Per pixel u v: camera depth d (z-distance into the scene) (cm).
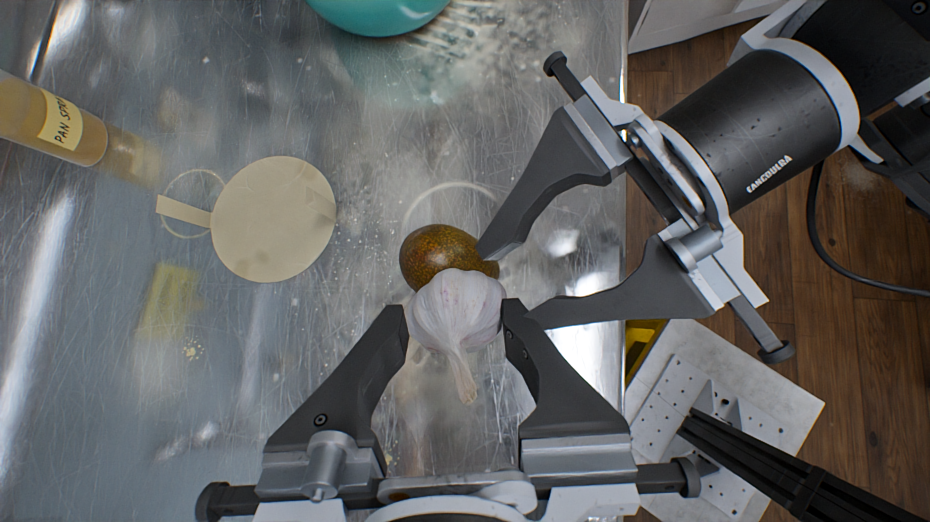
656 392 73.0
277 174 41.4
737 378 73.1
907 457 108.8
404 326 20.2
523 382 35.6
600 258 37.0
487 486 11.6
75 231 42.5
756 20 136.0
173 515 36.2
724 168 14.6
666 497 70.6
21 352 40.5
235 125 43.1
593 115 18.1
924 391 111.3
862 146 17.5
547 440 13.7
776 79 14.0
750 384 72.7
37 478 38.0
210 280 40.1
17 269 42.3
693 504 70.0
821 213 122.5
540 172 18.8
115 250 41.7
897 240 119.1
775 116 13.9
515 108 40.5
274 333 38.5
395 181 40.3
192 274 40.4
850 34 14.0
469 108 41.0
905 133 17.7
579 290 36.6
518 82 41.0
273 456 13.7
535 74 41.0
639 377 74.6
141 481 37.0
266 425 36.9
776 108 13.9
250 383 37.8
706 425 66.2
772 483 47.6
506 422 35.1
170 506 36.4
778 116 13.9
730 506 68.6
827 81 13.4
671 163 16.1
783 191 124.7
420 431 35.6
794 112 13.8
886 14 13.2
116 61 46.1
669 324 75.9
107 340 39.9
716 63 134.5
